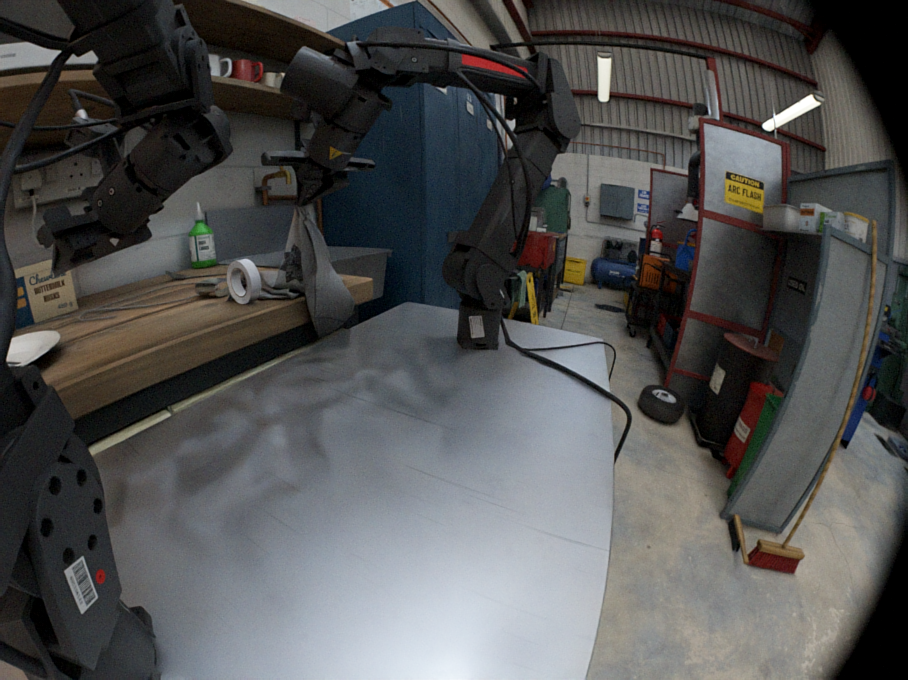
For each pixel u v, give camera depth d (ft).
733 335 3.756
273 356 1.590
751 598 1.364
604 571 0.460
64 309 1.708
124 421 1.058
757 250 3.211
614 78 11.529
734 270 3.716
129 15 0.336
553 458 0.792
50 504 0.227
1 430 0.217
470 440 0.902
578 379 1.179
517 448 0.849
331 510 0.699
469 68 0.944
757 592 1.367
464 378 1.242
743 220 3.243
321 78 0.917
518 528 0.607
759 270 3.287
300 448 0.904
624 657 1.649
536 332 1.682
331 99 0.968
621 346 8.324
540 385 1.158
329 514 0.689
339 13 3.338
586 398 1.047
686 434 4.345
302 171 1.235
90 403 0.893
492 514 0.653
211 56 2.052
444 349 1.503
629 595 2.231
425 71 0.958
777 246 2.828
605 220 15.436
